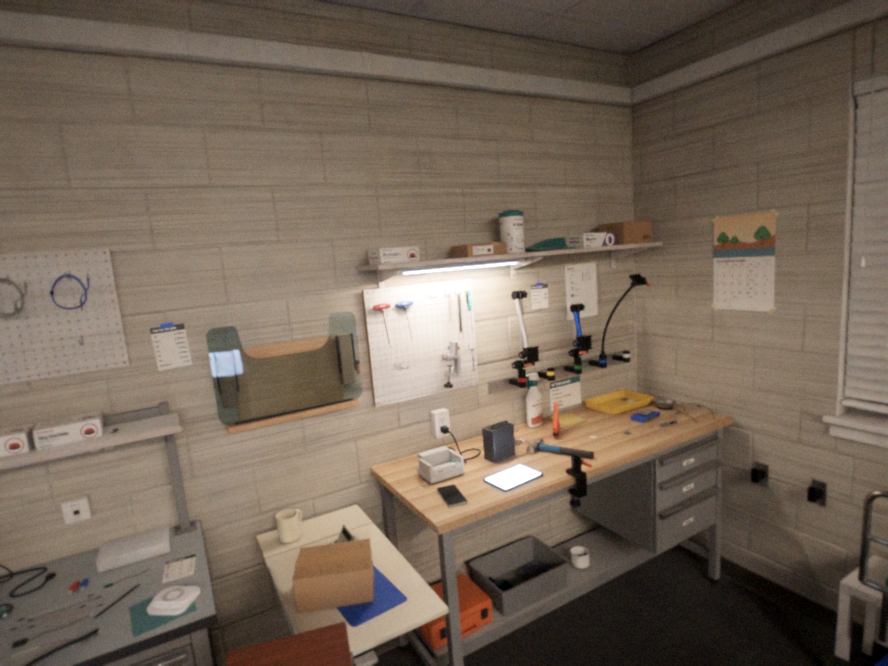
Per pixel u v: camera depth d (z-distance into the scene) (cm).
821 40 188.0
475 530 245.0
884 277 184.1
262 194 181.7
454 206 220.7
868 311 189.8
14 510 155.2
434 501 178.6
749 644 212.8
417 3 192.3
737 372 236.8
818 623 219.6
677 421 237.6
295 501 199.3
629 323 282.8
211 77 169.8
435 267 199.7
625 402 271.4
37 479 157.4
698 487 235.1
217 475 183.9
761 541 238.1
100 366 160.6
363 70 189.7
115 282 162.4
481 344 235.1
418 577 155.7
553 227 249.5
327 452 203.7
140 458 171.1
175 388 174.3
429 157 212.5
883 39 172.0
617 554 254.7
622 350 282.3
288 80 181.9
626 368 285.4
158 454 173.7
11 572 149.8
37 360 152.4
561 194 249.4
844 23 177.0
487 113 224.0
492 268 233.8
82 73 152.4
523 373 233.4
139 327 167.0
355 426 208.5
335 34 188.3
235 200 177.5
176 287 171.3
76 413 160.8
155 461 173.5
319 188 191.4
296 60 177.8
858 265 190.5
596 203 261.9
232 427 179.2
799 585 225.2
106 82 155.7
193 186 170.9
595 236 236.8
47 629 128.7
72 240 155.7
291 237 188.2
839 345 198.3
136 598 139.2
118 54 156.6
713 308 242.6
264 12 175.6
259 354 186.0
